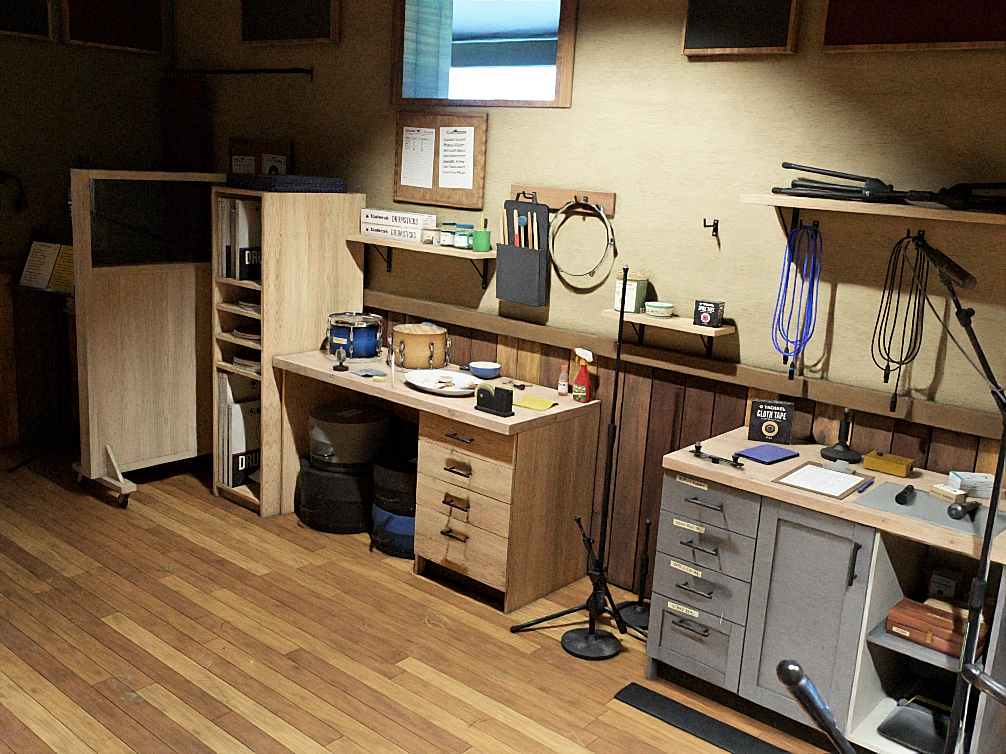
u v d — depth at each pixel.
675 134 3.822
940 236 3.234
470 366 4.458
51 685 3.264
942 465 3.324
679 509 3.324
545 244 4.212
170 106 5.769
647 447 4.093
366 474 4.671
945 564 3.336
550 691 3.413
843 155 3.407
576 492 4.192
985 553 2.473
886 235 3.347
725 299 3.773
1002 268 3.126
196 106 5.662
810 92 3.454
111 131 5.750
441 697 3.333
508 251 4.311
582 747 3.099
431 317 4.758
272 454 4.793
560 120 4.169
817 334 3.552
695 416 3.923
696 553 3.303
